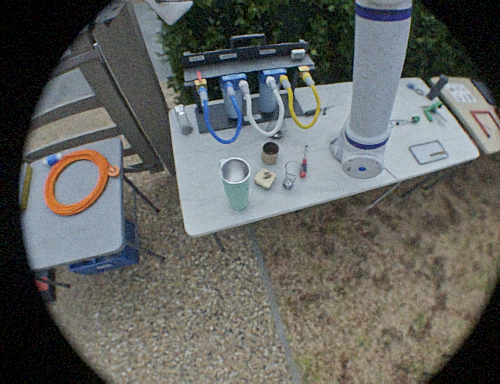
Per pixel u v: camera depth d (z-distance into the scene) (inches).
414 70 68.60
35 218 32.24
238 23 38.84
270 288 57.90
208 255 60.60
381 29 16.46
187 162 39.38
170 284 56.38
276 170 40.01
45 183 34.19
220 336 51.97
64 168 37.00
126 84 38.53
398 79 21.02
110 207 34.52
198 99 41.06
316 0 40.30
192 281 57.36
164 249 60.40
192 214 35.15
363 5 15.82
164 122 50.01
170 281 56.86
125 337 49.57
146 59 36.37
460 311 57.35
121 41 31.38
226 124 43.42
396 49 17.75
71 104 38.54
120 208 34.70
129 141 52.07
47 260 29.57
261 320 54.48
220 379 47.63
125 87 38.99
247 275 59.16
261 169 38.02
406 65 65.38
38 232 31.28
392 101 23.27
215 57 34.41
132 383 44.66
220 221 34.98
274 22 43.88
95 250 31.28
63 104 37.86
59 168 36.22
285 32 46.66
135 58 34.89
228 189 28.74
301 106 47.86
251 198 37.16
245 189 29.47
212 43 42.02
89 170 37.22
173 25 35.75
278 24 42.11
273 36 44.37
